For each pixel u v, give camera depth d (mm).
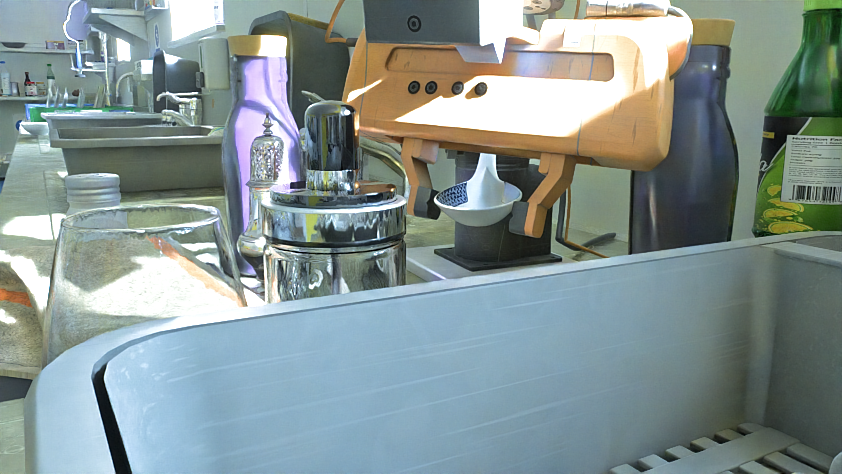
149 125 2439
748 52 629
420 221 881
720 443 319
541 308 262
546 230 629
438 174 1139
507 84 388
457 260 612
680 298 301
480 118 393
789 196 471
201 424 200
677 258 299
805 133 459
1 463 305
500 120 387
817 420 302
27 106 4598
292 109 1321
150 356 188
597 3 382
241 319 208
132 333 193
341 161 302
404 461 234
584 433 275
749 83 631
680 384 302
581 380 273
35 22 5734
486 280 256
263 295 546
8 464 305
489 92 393
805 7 469
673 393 300
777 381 319
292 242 289
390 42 336
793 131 464
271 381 210
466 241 613
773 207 481
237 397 205
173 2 3030
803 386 308
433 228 830
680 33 360
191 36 2579
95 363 171
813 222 466
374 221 291
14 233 809
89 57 5973
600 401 279
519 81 385
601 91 362
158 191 1192
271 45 583
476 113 395
